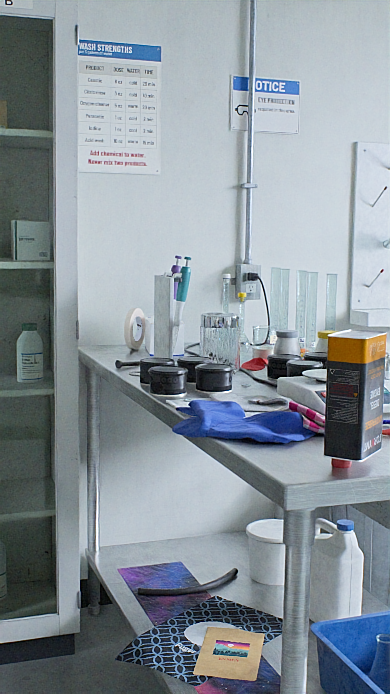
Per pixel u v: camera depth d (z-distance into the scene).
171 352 2.221
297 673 1.327
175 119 2.706
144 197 2.706
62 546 2.375
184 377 1.907
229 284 2.841
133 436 2.799
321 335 2.231
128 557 2.686
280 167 2.847
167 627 2.207
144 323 2.674
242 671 1.991
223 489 2.934
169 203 2.736
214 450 1.516
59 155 2.232
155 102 2.672
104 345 2.707
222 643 2.123
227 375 1.942
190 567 2.614
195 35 2.691
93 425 2.671
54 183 2.241
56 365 2.305
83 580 2.807
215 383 1.932
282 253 2.891
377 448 1.370
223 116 2.758
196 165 2.749
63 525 2.368
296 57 2.815
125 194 2.684
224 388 1.940
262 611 2.316
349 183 2.940
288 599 1.316
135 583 2.486
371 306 3.015
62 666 2.434
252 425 1.555
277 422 1.578
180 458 2.865
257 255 2.861
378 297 3.020
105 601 2.843
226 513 2.950
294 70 2.818
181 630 2.190
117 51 2.611
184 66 2.693
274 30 2.777
